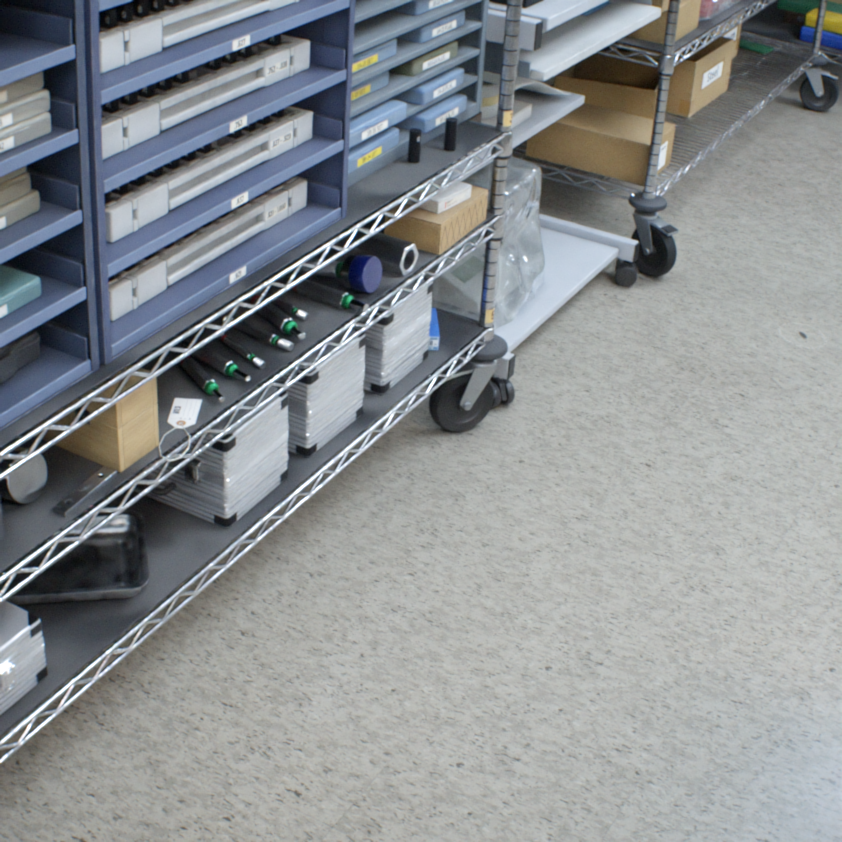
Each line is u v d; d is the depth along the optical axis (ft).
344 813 5.832
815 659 6.850
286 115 6.153
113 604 5.855
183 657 6.619
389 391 7.506
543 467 8.226
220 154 5.674
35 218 4.726
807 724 6.438
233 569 7.229
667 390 9.088
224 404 5.931
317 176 6.440
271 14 5.621
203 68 5.637
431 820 5.827
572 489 8.046
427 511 7.780
